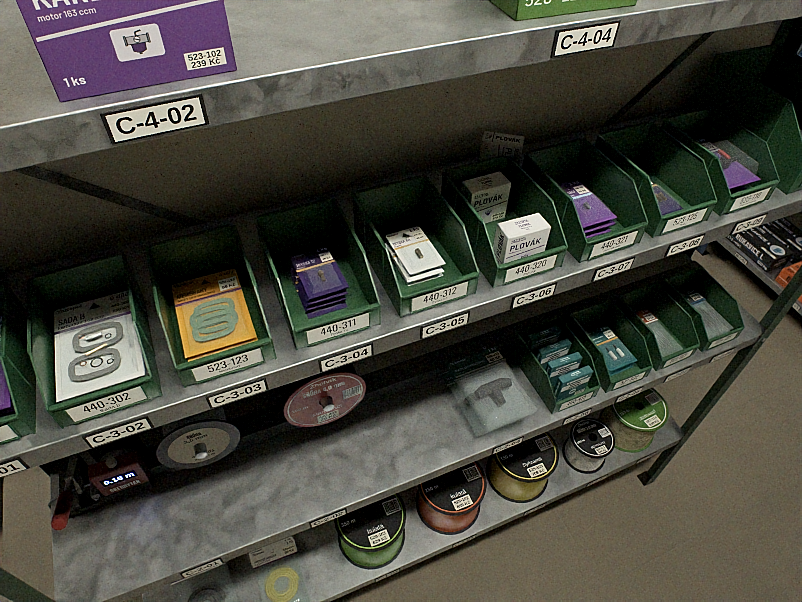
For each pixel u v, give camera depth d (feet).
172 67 1.262
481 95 2.816
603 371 3.713
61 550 3.017
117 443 3.119
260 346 2.050
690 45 3.143
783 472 6.103
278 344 2.183
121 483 3.103
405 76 1.461
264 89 1.334
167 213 2.553
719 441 6.356
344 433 3.533
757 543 5.584
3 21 1.522
